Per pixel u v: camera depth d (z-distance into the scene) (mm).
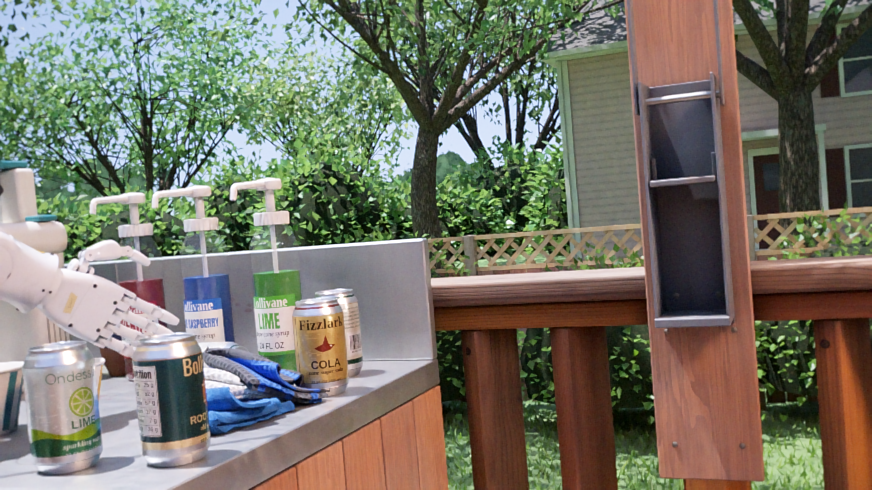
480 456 1421
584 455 1365
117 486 803
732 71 1194
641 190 1249
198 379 865
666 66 1225
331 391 1137
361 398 1130
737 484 1273
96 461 886
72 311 1099
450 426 7042
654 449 6139
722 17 1194
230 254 1477
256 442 926
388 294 1373
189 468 845
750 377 1211
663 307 1221
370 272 1382
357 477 1107
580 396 1362
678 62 1219
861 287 1174
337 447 1065
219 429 967
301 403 1109
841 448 1219
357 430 1121
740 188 1200
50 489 812
